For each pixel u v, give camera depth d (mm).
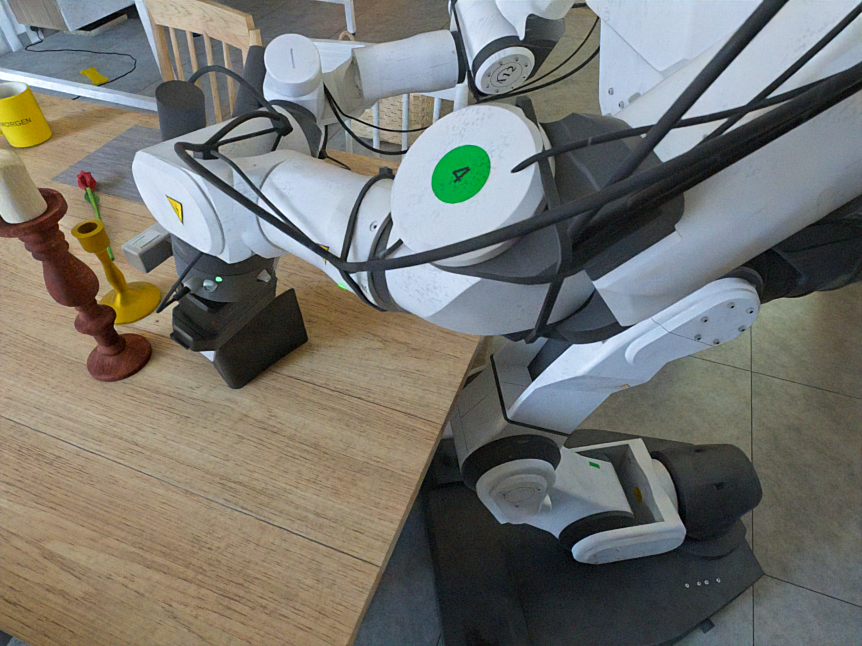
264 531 557
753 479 1027
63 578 529
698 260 233
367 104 745
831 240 554
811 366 1646
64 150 1083
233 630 496
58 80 2586
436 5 3886
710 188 219
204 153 369
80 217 931
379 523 561
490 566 1077
